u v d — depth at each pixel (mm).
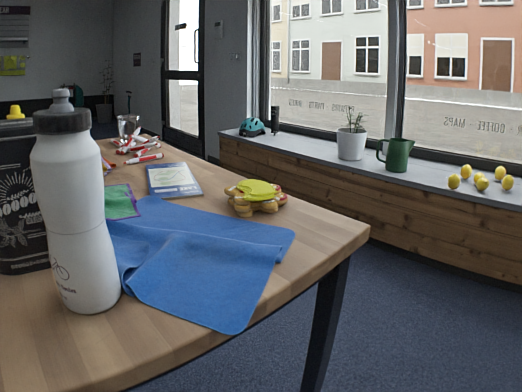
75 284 251
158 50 4068
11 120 343
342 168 1675
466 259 1140
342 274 478
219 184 681
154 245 415
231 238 448
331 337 502
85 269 255
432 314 979
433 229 1280
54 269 253
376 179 1525
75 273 250
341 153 1769
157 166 777
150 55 4289
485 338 761
